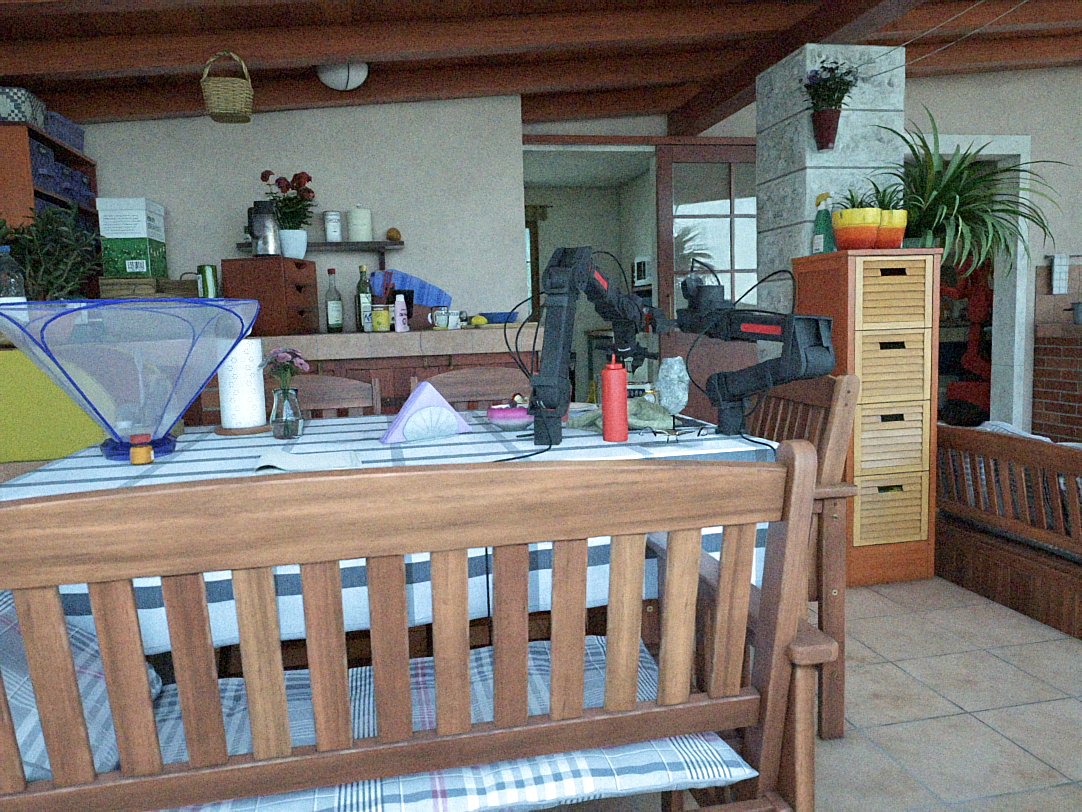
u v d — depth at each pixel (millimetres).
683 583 972
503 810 1000
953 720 2023
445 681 946
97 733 1009
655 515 928
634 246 8510
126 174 3649
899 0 2792
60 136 3509
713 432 1815
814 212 3273
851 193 2963
